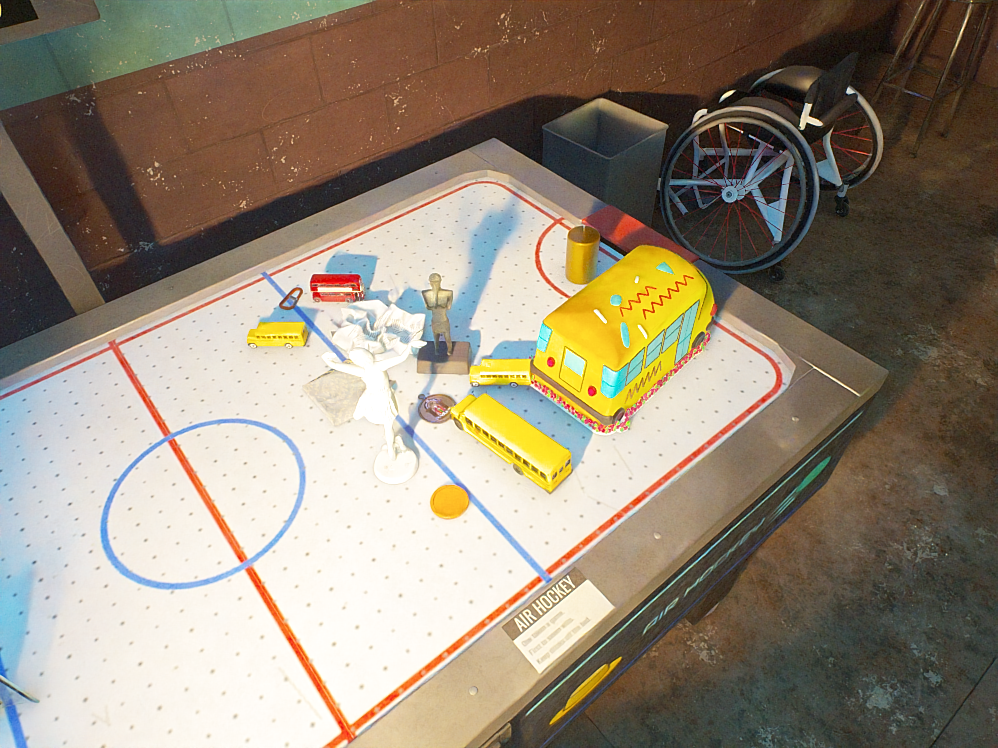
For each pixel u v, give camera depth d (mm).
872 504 1977
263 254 1545
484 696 886
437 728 862
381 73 2068
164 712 904
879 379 1241
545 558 1041
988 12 2958
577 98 2668
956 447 2106
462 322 1405
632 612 1018
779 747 1554
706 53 3028
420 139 2298
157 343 1387
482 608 989
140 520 1105
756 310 1374
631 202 2549
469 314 1422
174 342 1388
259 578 1031
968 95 3666
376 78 2067
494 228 1627
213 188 1934
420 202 1711
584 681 1070
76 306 1409
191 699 914
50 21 1096
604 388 1133
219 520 1101
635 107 2924
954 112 3281
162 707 908
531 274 1506
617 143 2664
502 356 1336
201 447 1203
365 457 1179
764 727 1584
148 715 902
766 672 1667
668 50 2853
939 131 3415
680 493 1087
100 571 1045
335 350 1359
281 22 1799
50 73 1542
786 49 3423
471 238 1602
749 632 1734
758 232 2883
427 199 1719
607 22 2543
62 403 1282
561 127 2540
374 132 2168
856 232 2865
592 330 1114
